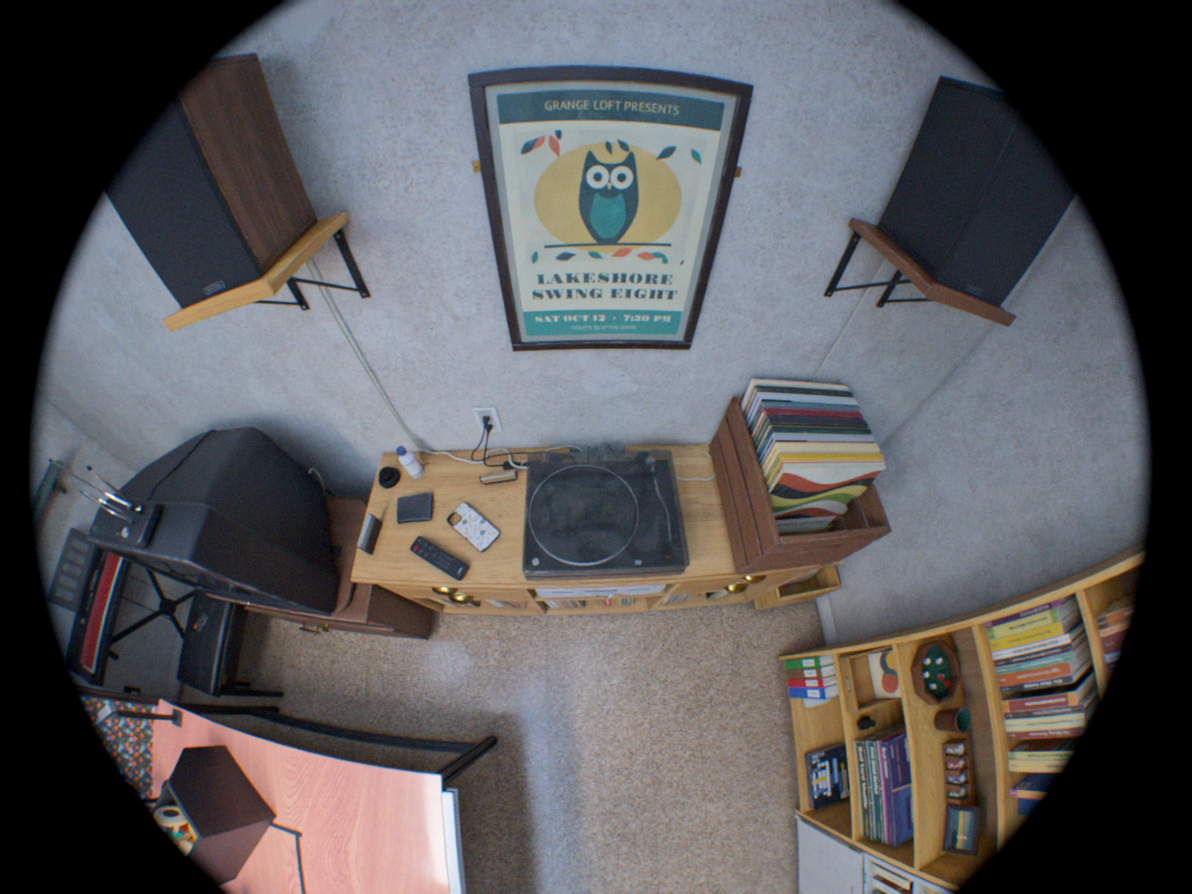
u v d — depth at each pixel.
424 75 0.313
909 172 0.355
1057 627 0.343
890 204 0.421
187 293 0.310
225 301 0.326
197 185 0.206
